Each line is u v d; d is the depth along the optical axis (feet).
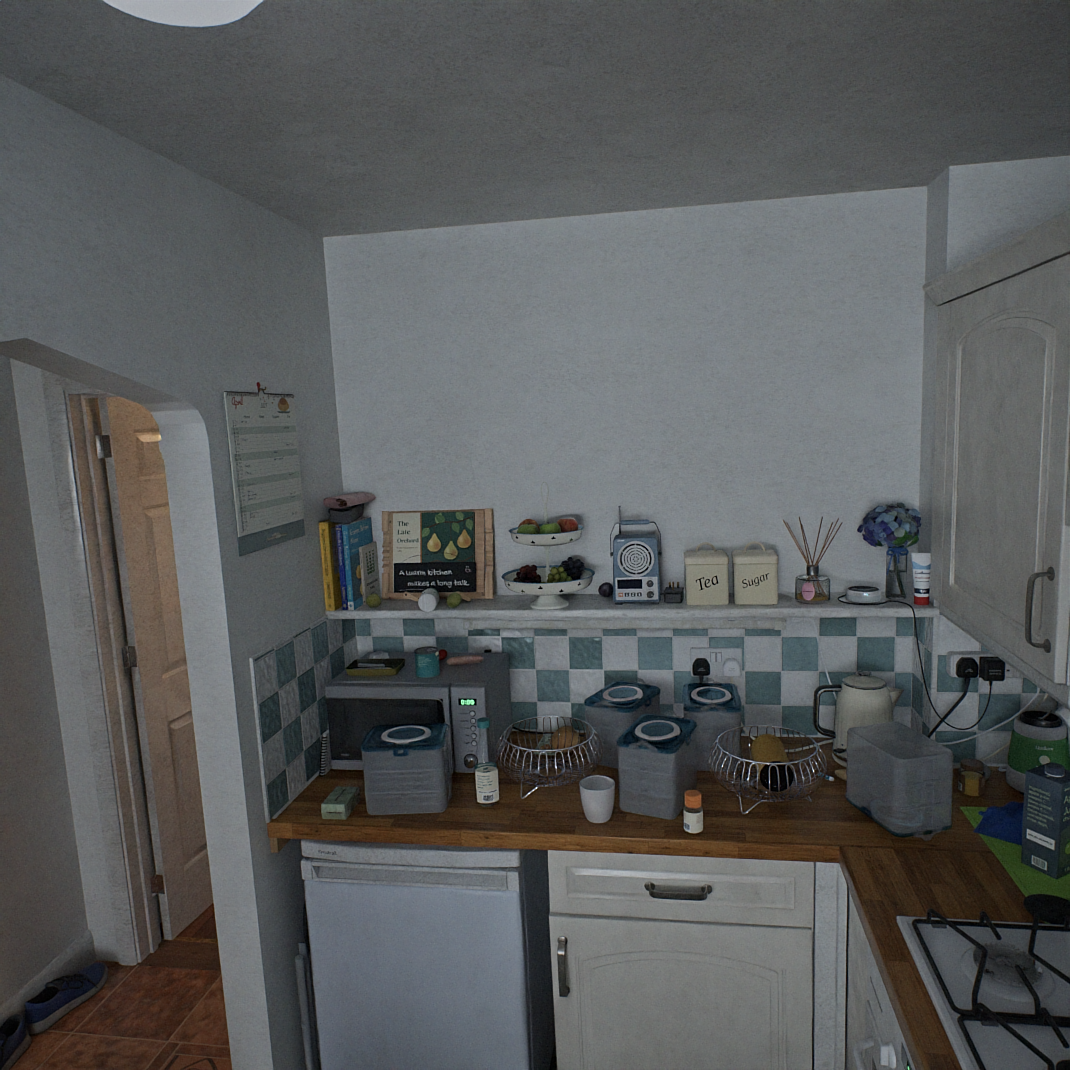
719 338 7.263
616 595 7.278
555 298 7.439
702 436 7.419
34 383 8.490
